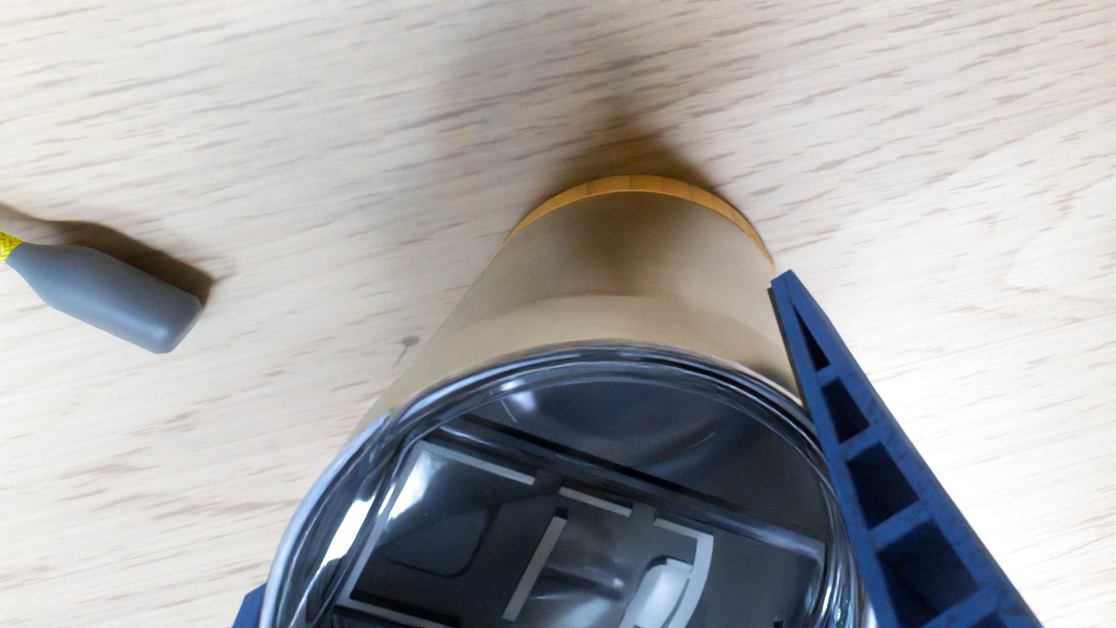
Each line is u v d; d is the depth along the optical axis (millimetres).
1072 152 264
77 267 202
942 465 272
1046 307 271
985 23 251
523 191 232
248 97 215
